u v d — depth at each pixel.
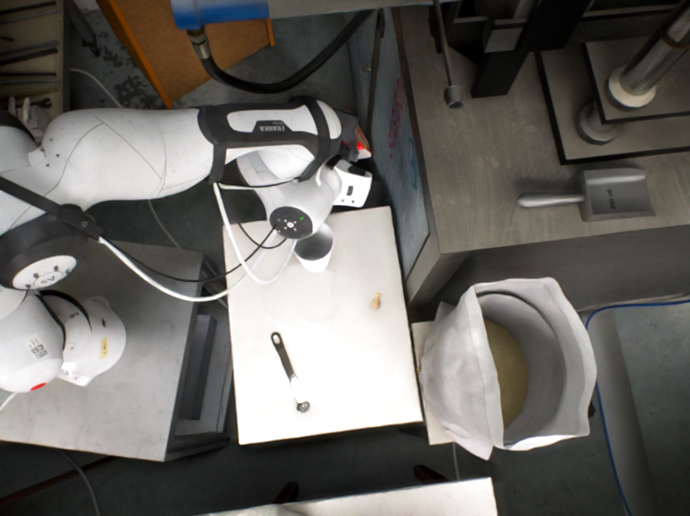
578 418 0.834
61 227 0.627
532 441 0.817
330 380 1.257
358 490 1.849
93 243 1.291
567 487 1.856
